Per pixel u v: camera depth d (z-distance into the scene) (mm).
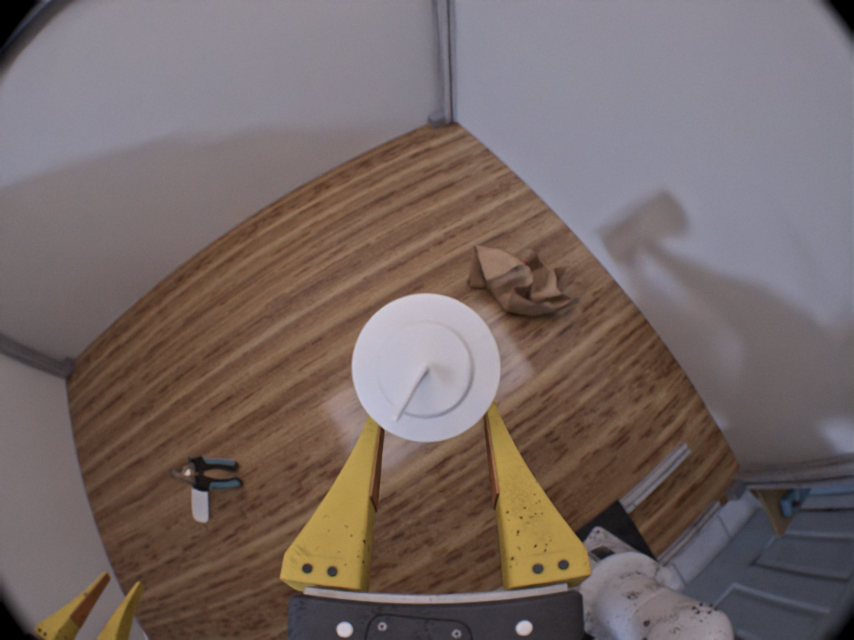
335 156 675
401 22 478
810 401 267
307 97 523
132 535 444
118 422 526
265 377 547
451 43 537
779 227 241
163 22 262
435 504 467
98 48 220
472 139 706
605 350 530
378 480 163
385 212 646
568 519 445
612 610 265
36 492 328
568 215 594
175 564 430
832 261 190
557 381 519
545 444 487
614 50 301
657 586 253
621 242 507
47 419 452
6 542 187
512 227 619
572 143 475
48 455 410
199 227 605
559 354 533
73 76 220
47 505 341
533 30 379
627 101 338
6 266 307
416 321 133
